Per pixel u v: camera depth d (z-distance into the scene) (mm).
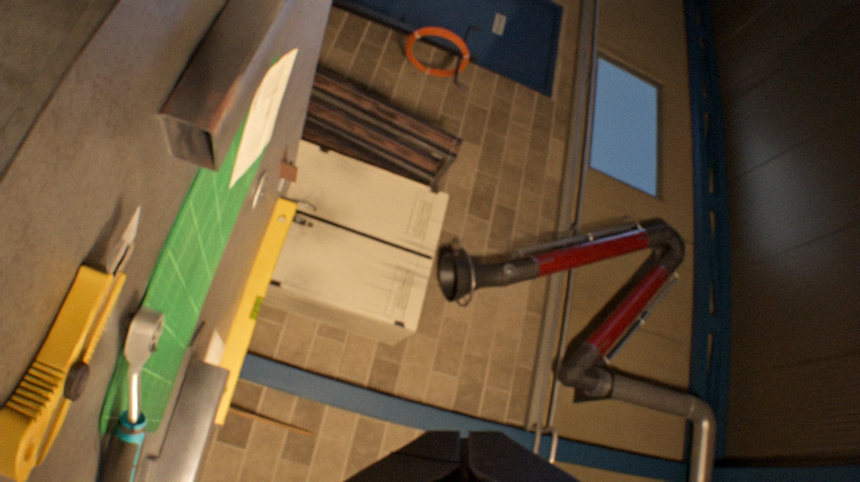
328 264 2888
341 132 3058
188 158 356
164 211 388
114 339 353
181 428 694
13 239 181
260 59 355
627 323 3610
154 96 285
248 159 666
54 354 232
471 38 4611
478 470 104
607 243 3775
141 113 275
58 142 194
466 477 108
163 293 454
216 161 346
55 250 222
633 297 3719
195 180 445
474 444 118
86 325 247
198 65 320
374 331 3149
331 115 3050
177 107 306
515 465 106
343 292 2865
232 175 603
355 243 2977
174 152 352
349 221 3009
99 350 325
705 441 3520
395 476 101
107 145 245
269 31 351
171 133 333
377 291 2933
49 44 221
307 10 690
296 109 1014
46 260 215
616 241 3811
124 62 230
